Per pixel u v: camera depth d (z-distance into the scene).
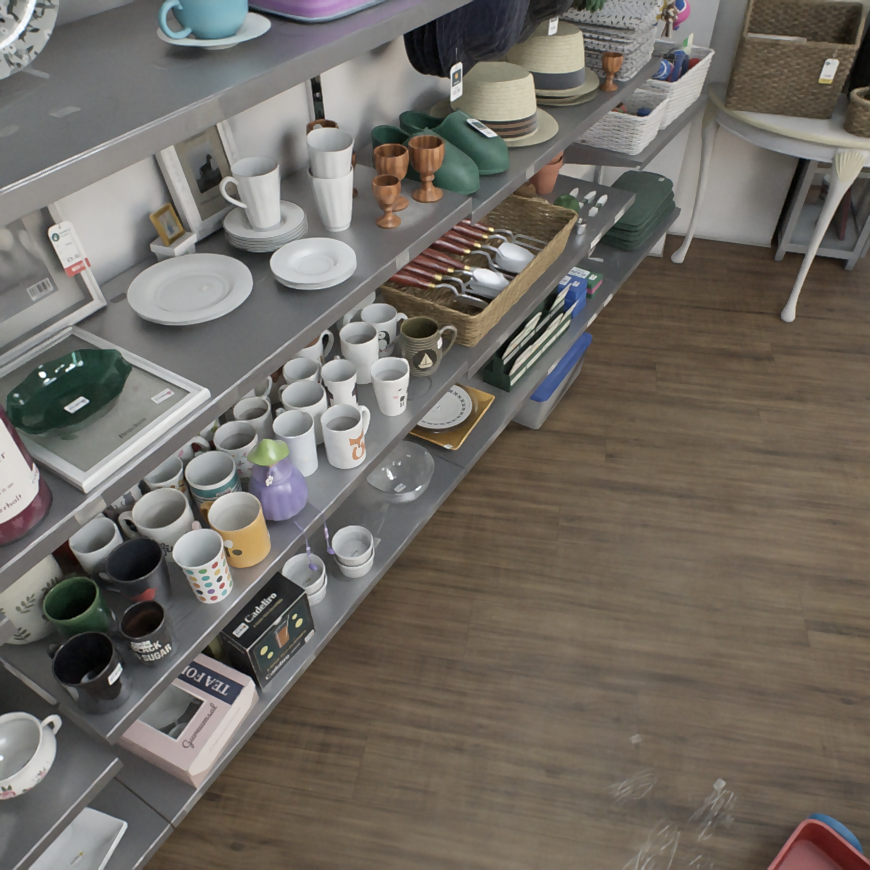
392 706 1.765
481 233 1.891
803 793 1.614
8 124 0.730
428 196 1.339
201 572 1.125
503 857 1.531
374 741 1.706
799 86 2.425
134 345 1.050
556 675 1.817
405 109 1.693
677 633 1.895
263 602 1.419
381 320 1.640
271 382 1.460
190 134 0.775
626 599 1.968
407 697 1.781
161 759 1.297
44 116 0.743
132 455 0.890
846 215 3.013
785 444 2.372
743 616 1.928
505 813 1.592
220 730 1.330
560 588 1.995
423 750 1.690
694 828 1.566
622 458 2.336
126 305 1.121
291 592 1.434
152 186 1.190
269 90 0.845
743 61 2.429
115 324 1.087
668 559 2.059
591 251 2.608
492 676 1.817
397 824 1.579
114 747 1.382
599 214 2.152
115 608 1.188
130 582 1.106
